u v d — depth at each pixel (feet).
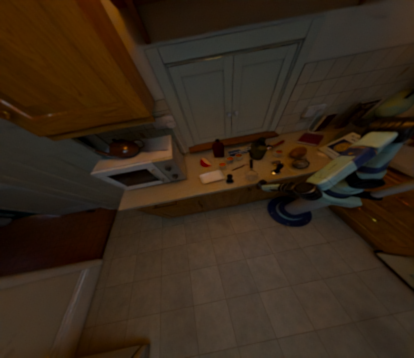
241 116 2.847
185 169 3.003
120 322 3.218
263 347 2.679
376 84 2.680
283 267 3.561
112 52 1.102
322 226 4.167
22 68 1.038
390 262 3.061
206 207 4.029
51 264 4.446
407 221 2.592
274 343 2.696
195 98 2.302
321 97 2.724
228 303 3.205
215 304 3.222
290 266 3.556
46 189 3.307
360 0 1.554
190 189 2.595
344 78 2.428
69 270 3.370
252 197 3.940
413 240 2.599
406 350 2.444
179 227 4.786
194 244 4.293
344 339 2.619
